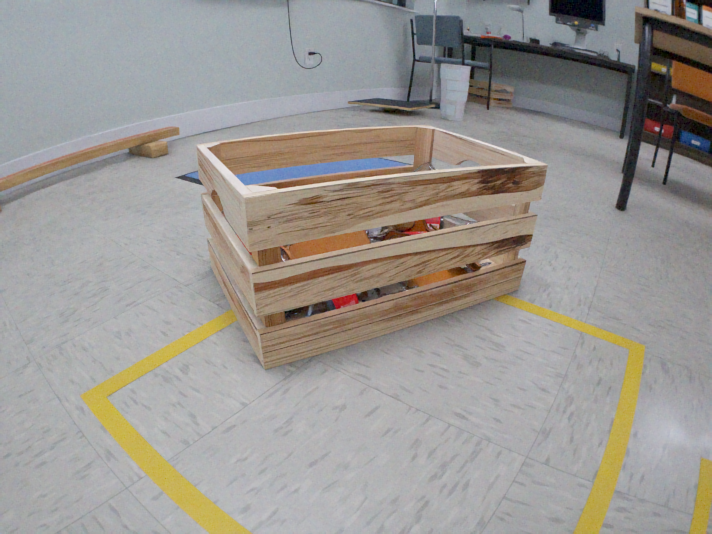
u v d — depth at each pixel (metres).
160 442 0.412
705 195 1.557
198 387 0.497
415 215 0.515
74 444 0.386
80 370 0.499
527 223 0.633
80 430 0.407
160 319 0.618
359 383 0.517
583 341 0.584
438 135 0.786
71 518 0.296
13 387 0.445
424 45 3.314
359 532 0.331
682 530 0.263
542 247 0.877
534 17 3.309
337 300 0.556
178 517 0.329
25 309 0.613
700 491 0.301
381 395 0.498
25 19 0.987
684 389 0.464
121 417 0.436
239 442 0.425
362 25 2.593
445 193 0.519
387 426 0.454
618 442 0.402
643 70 0.889
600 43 3.033
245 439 0.430
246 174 1.277
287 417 0.463
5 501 0.284
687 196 1.465
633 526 0.291
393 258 0.535
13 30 0.971
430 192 0.507
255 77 2.112
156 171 1.363
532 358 0.554
